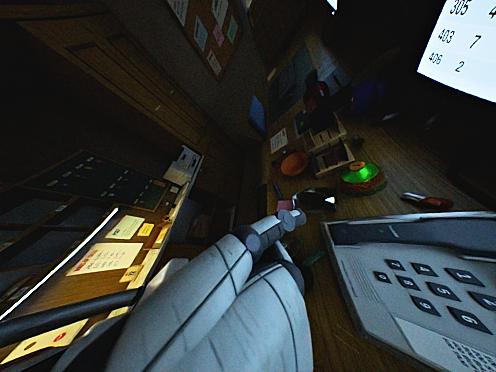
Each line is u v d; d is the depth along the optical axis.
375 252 0.261
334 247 0.300
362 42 0.600
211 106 1.934
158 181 1.511
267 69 1.535
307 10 1.264
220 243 0.077
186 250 1.183
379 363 0.246
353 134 0.429
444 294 0.213
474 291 0.208
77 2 1.482
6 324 0.426
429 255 0.231
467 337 0.202
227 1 1.282
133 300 0.538
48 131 1.175
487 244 0.199
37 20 1.095
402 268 0.236
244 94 1.770
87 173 1.191
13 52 1.070
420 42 0.438
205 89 1.769
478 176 0.262
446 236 0.212
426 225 0.223
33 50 1.106
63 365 0.351
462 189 0.263
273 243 0.101
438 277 0.221
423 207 0.273
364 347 0.256
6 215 0.974
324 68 0.714
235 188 2.024
